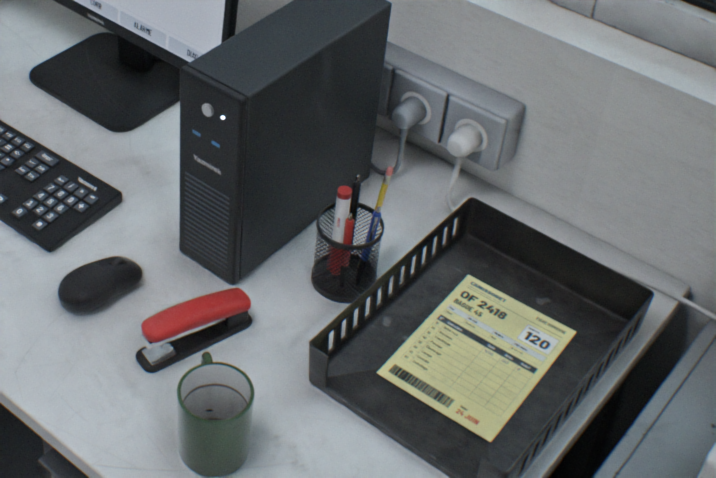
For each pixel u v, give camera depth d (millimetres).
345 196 1373
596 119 1452
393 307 1410
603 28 1460
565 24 1465
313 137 1429
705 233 1418
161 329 1299
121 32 1660
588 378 1261
